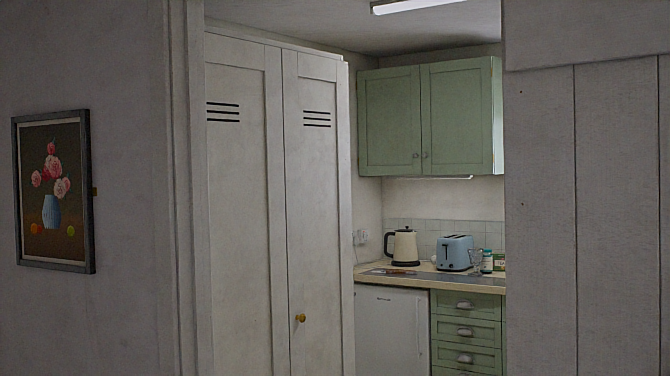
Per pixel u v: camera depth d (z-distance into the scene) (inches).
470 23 128.51
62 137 69.07
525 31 38.22
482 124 141.42
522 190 39.53
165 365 61.01
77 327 69.74
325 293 98.84
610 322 36.27
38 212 72.21
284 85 90.06
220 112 79.86
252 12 114.63
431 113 148.46
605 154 36.10
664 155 34.03
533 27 37.88
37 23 71.65
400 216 167.22
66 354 71.12
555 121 37.96
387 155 155.36
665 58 33.80
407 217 166.09
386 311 143.82
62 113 68.33
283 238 89.77
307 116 95.09
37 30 71.70
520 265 39.82
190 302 61.55
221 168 80.03
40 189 71.80
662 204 34.20
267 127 86.96
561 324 38.20
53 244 70.83
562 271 38.04
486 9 116.67
